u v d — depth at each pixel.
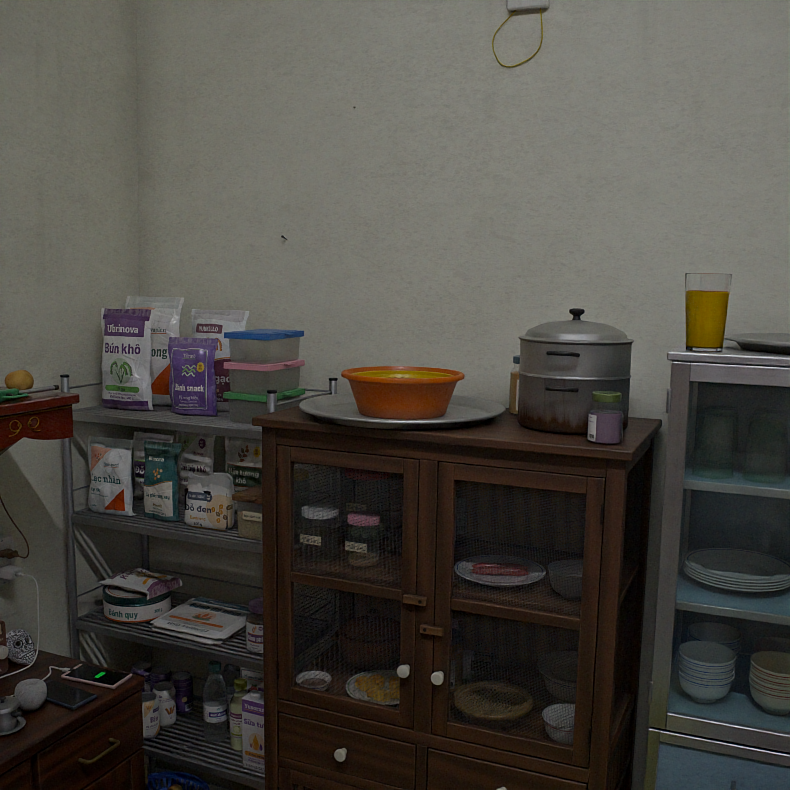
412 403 1.973
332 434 1.964
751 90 1.958
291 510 2.038
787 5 1.908
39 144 2.292
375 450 1.926
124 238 2.622
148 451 2.395
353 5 2.315
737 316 2.026
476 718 1.919
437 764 1.953
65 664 2.229
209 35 2.500
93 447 2.432
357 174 2.366
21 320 2.282
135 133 2.630
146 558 2.741
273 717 2.114
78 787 1.982
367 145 2.345
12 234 2.233
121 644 2.729
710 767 1.723
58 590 2.467
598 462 1.735
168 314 2.481
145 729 2.450
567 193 2.150
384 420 1.851
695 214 2.038
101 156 2.507
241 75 2.473
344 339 2.437
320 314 2.458
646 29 2.032
